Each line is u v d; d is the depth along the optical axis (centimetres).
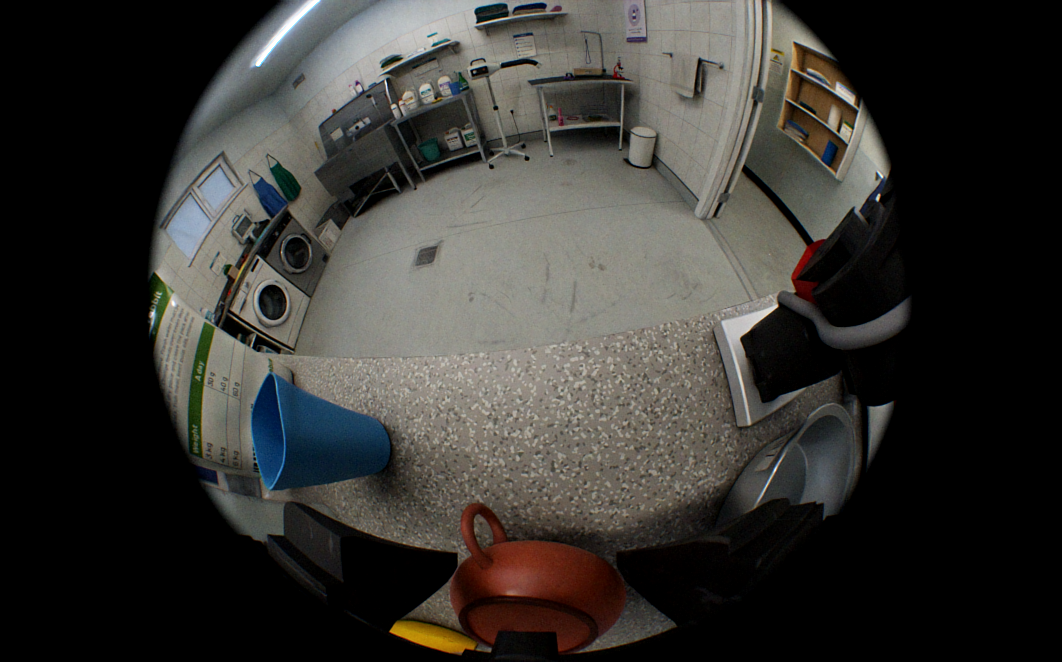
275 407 6.9
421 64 144.1
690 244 124.9
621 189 165.0
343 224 241.1
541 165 205.1
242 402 7.4
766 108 87.3
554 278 128.6
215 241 61.0
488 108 209.0
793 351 6.1
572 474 10.6
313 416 7.3
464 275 141.8
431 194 214.8
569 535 8.2
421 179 246.8
